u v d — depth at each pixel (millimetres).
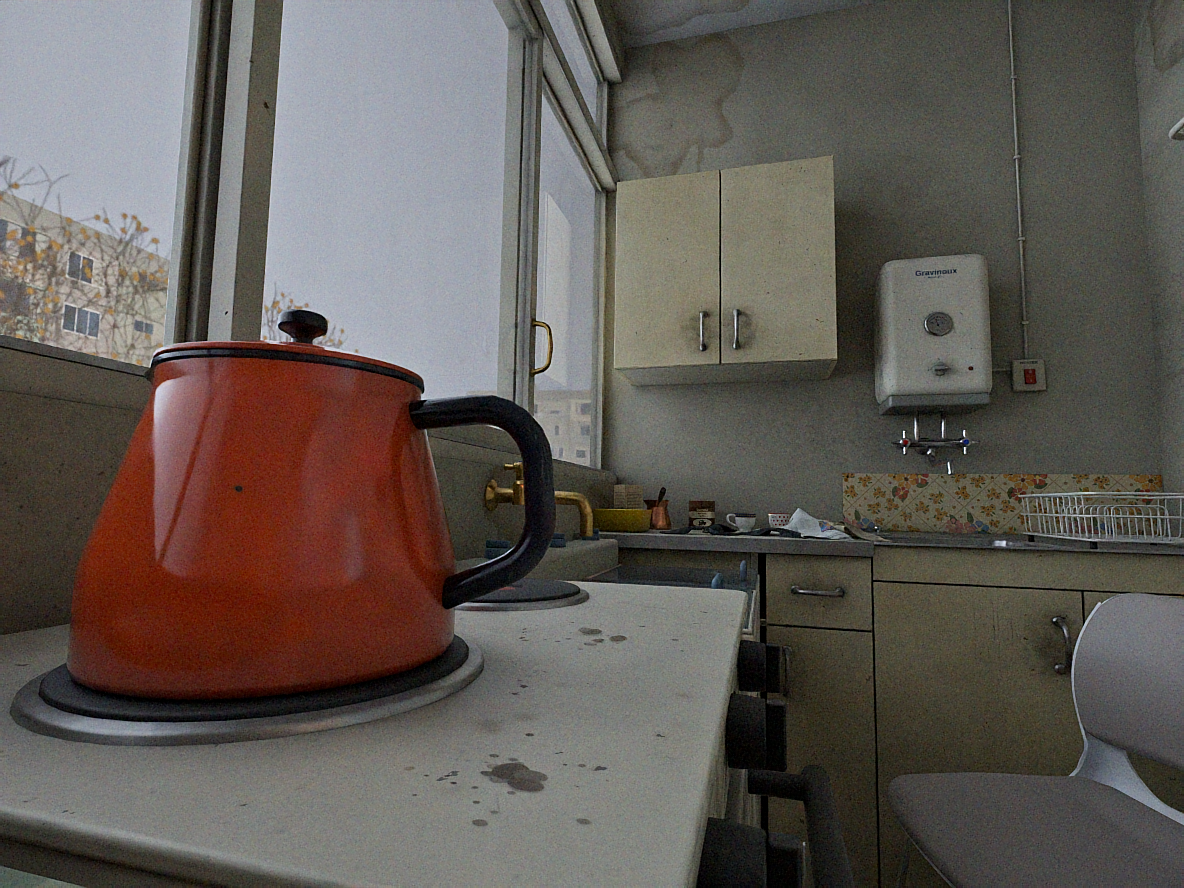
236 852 147
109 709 220
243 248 605
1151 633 1068
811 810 418
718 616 471
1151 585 1259
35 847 164
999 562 1334
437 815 166
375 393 284
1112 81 1803
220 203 610
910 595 1374
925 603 1365
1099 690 1116
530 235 1367
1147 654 1059
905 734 1352
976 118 1892
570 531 1560
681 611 490
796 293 1722
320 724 225
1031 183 1835
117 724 215
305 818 163
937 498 1821
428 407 303
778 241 1748
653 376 1939
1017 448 1781
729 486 1987
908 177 1929
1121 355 1734
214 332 597
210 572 230
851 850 1359
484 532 1082
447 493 957
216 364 258
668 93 2167
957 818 998
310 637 239
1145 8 1742
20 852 165
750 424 1988
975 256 1687
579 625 426
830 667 1404
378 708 239
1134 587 1266
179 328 592
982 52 1905
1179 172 1606
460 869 142
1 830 163
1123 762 1103
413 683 261
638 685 288
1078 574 1294
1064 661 1286
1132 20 1803
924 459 1843
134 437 267
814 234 1724
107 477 462
